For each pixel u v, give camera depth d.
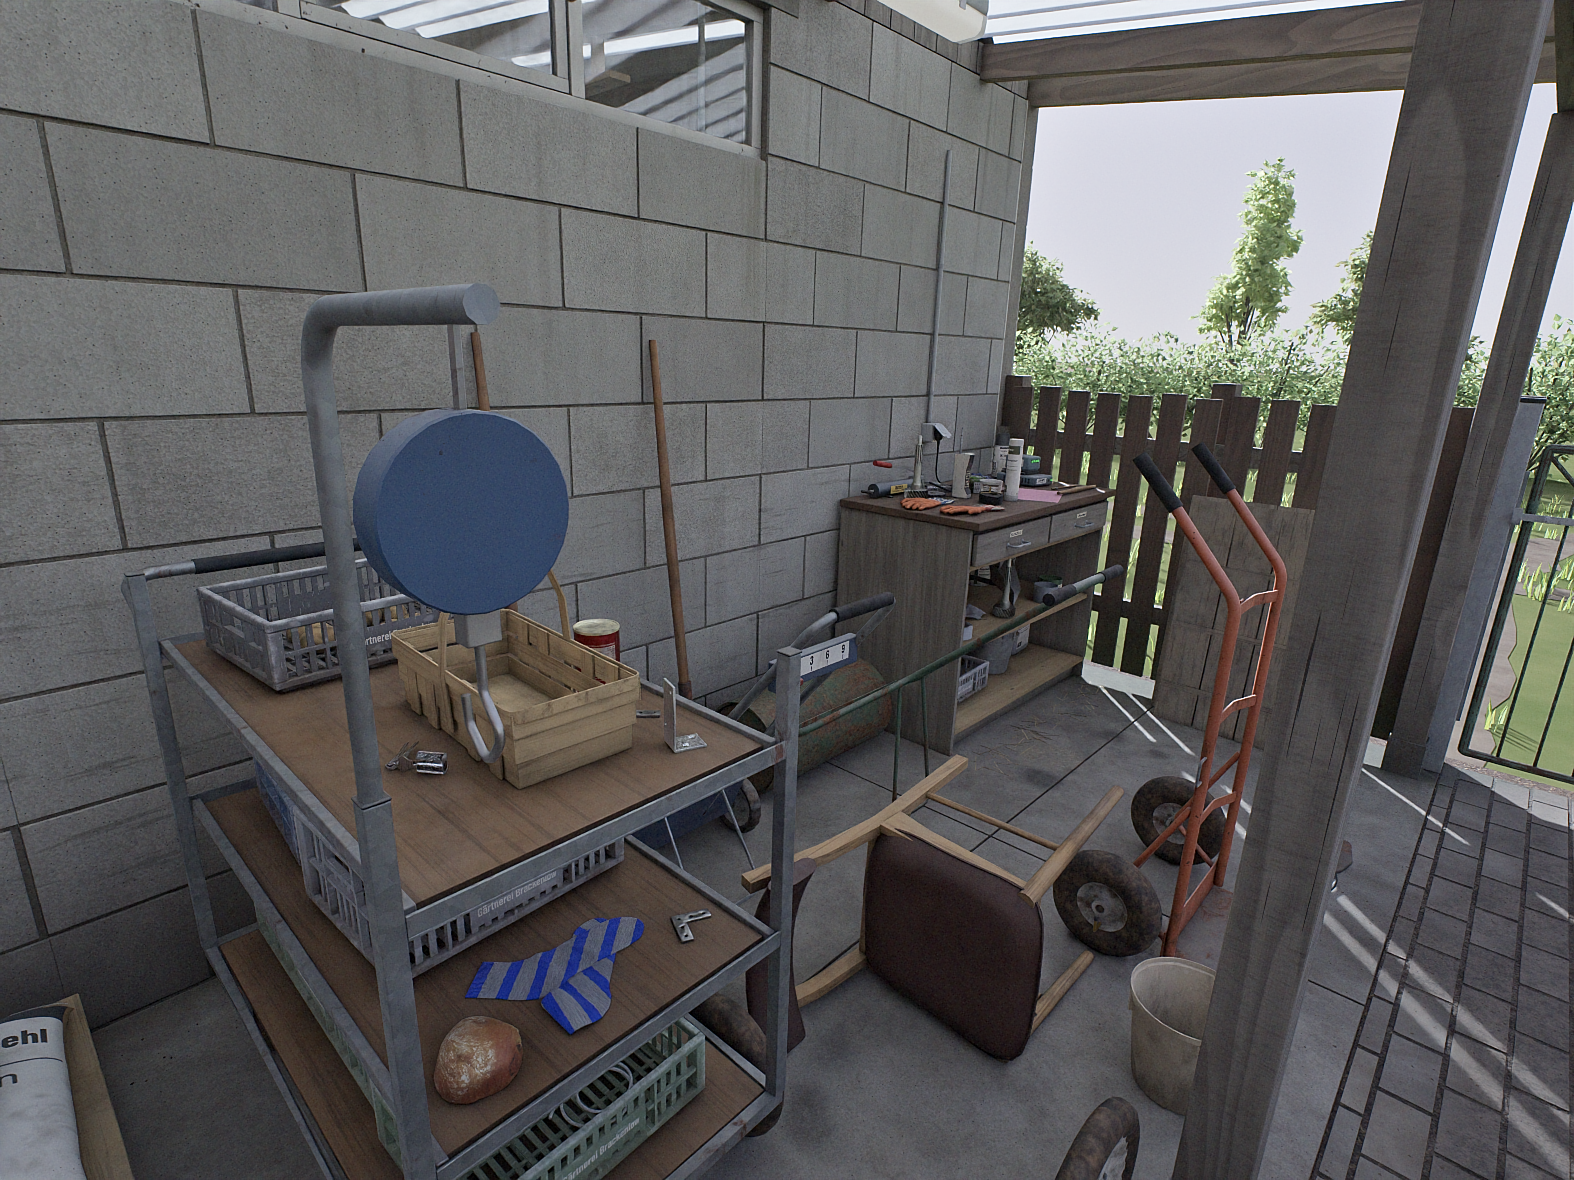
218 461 1.644
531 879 0.870
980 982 1.641
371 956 1.145
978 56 3.201
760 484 2.819
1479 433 2.616
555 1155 1.099
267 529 1.734
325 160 1.672
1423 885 2.304
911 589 2.951
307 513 1.785
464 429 0.468
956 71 3.122
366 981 1.129
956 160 3.239
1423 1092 1.639
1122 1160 1.287
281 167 1.619
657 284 2.329
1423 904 2.226
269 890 1.310
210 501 1.648
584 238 2.132
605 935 1.225
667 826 2.078
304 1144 1.467
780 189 2.594
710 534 2.688
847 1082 1.625
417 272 1.848
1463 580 2.712
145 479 1.564
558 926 1.248
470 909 0.821
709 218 2.414
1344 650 0.991
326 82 1.645
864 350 3.069
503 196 1.960
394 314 0.496
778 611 3.021
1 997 1.569
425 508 0.461
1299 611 1.017
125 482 1.542
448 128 1.832
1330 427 2.987
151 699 1.464
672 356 2.419
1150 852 1.943
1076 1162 1.134
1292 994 1.107
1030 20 2.967
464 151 1.867
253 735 1.122
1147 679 3.779
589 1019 1.066
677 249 2.354
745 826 2.415
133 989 1.732
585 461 2.278
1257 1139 1.178
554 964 1.162
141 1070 1.606
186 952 1.793
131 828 1.669
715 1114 1.297
